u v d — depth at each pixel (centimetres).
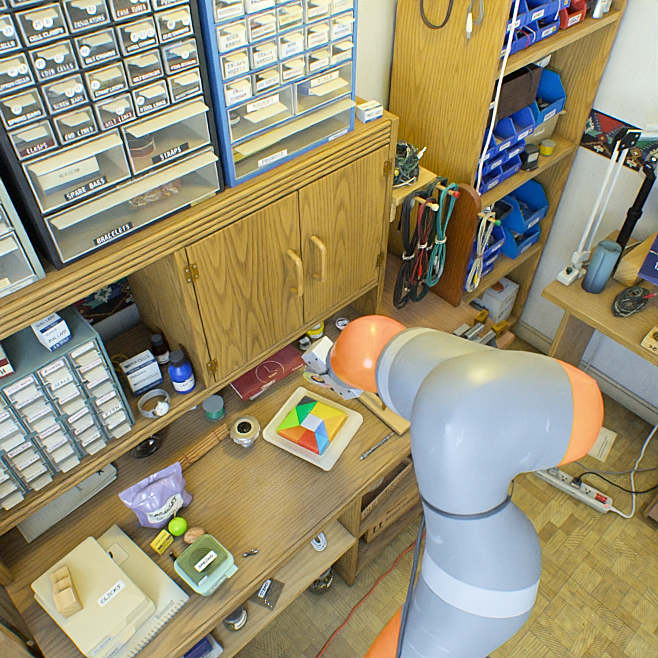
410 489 175.1
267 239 118.1
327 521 132.0
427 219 150.9
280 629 180.1
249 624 145.5
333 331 168.9
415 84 153.0
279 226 118.5
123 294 139.4
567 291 177.7
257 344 135.5
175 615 117.8
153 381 130.2
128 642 113.1
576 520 205.4
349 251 140.8
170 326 127.7
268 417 149.2
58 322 100.0
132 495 122.8
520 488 213.0
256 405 151.5
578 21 155.5
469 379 61.8
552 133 196.5
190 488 135.9
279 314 135.0
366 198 133.8
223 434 143.2
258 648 176.5
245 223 111.3
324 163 117.4
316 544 158.2
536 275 237.4
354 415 147.7
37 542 126.8
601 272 171.2
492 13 127.8
